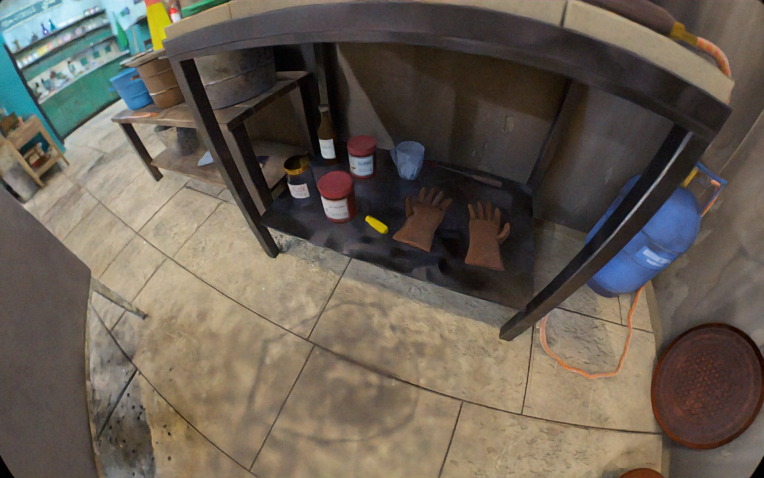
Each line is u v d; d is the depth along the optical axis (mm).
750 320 274
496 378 637
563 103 620
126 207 1149
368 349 711
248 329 739
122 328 689
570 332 703
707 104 131
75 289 418
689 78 133
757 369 201
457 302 803
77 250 929
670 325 601
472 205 799
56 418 193
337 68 878
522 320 584
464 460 497
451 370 663
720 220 459
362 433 556
